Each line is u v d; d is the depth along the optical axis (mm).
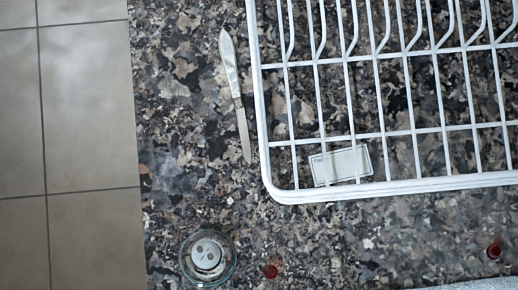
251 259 1008
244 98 1040
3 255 1906
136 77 1044
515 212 1018
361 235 1013
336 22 1055
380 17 1056
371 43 1027
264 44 1051
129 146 1946
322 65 1046
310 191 900
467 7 1059
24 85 1969
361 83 1043
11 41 1986
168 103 1038
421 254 1009
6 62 1978
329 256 1009
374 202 1019
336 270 1006
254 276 1005
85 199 1926
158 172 1025
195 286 1003
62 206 1924
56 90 1967
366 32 1053
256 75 920
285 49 1050
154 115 1036
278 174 1025
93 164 1939
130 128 1953
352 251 1010
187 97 1040
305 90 1041
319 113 1013
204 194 1021
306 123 1035
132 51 1049
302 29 1054
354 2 956
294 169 1002
